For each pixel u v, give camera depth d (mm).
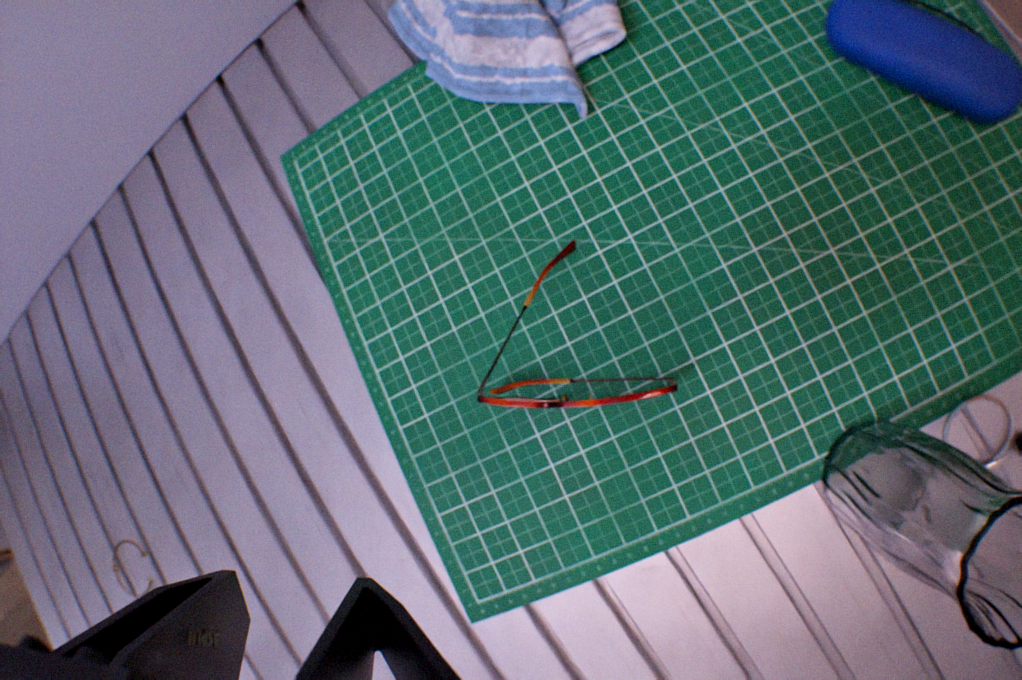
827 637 393
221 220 541
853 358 384
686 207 420
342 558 491
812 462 390
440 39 455
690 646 410
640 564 423
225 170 543
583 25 420
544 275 419
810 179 396
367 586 104
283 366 513
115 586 575
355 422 491
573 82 423
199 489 539
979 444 368
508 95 449
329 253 500
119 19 424
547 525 440
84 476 592
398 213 483
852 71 387
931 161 370
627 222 432
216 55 530
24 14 357
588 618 432
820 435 389
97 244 598
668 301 422
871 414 379
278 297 517
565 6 430
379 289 485
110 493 577
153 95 521
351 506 489
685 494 414
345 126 502
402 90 488
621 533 425
